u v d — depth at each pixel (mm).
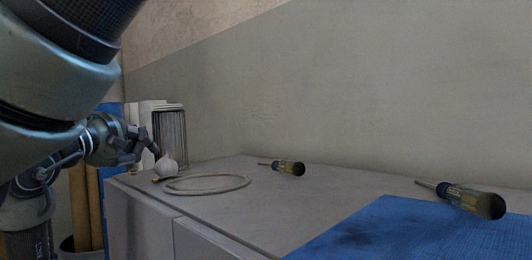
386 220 348
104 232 1229
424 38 527
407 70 554
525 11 424
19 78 140
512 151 446
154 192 551
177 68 1292
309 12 719
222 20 1004
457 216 347
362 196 451
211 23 1057
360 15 618
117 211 642
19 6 141
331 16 672
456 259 255
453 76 497
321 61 702
